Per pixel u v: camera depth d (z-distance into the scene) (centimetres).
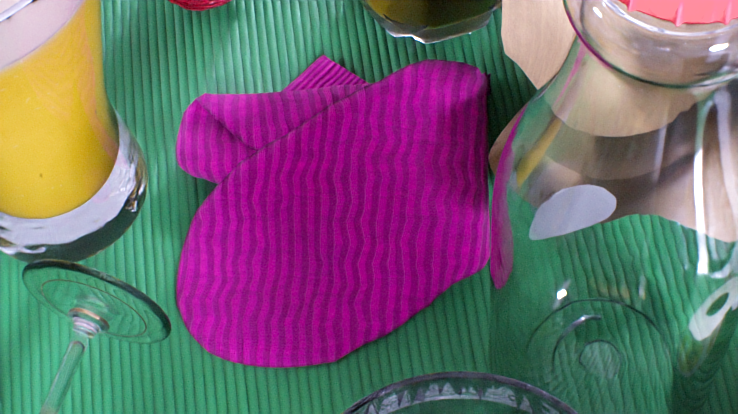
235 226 45.7
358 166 45.3
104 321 42.0
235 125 46.4
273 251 45.4
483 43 49.7
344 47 50.0
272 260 45.3
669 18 24.6
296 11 50.9
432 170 45.2
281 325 44.2
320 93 47.1
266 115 46.6
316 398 43.4
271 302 44.7
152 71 49.9
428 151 45.5
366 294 44.6
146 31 50.8
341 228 45.1
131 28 50.9
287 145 45.7
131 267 46.0
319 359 43.7
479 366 43.6
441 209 44.6
